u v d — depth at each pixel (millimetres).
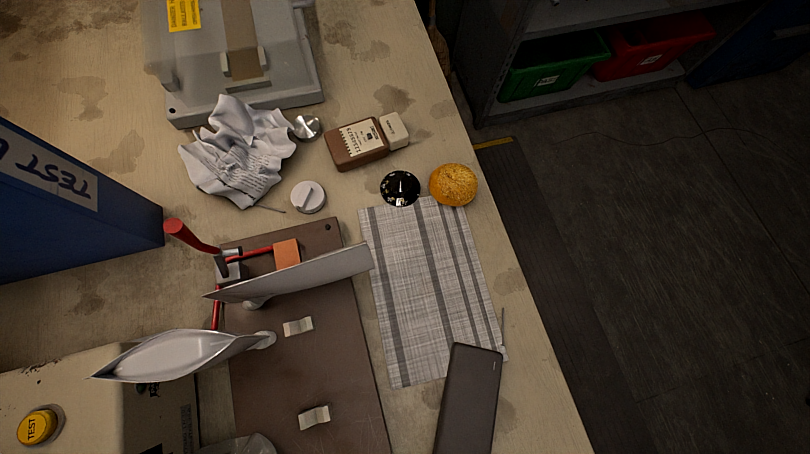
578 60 1373
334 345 410
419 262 468
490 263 475
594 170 1588
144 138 507
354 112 546
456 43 1584
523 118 1654
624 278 1420
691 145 1671
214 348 248
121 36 568
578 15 1159
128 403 295
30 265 401
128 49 560
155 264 447
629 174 1593
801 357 1355
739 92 1807
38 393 284
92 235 378
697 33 1530
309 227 458
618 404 1244
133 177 486
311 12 612
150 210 444
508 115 1585
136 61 553
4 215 303
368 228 480
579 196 1537
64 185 321
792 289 1450
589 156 1613
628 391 1268
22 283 429
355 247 346
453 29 1529
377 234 478
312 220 481
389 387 415
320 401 389
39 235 348
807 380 1327
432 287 458
